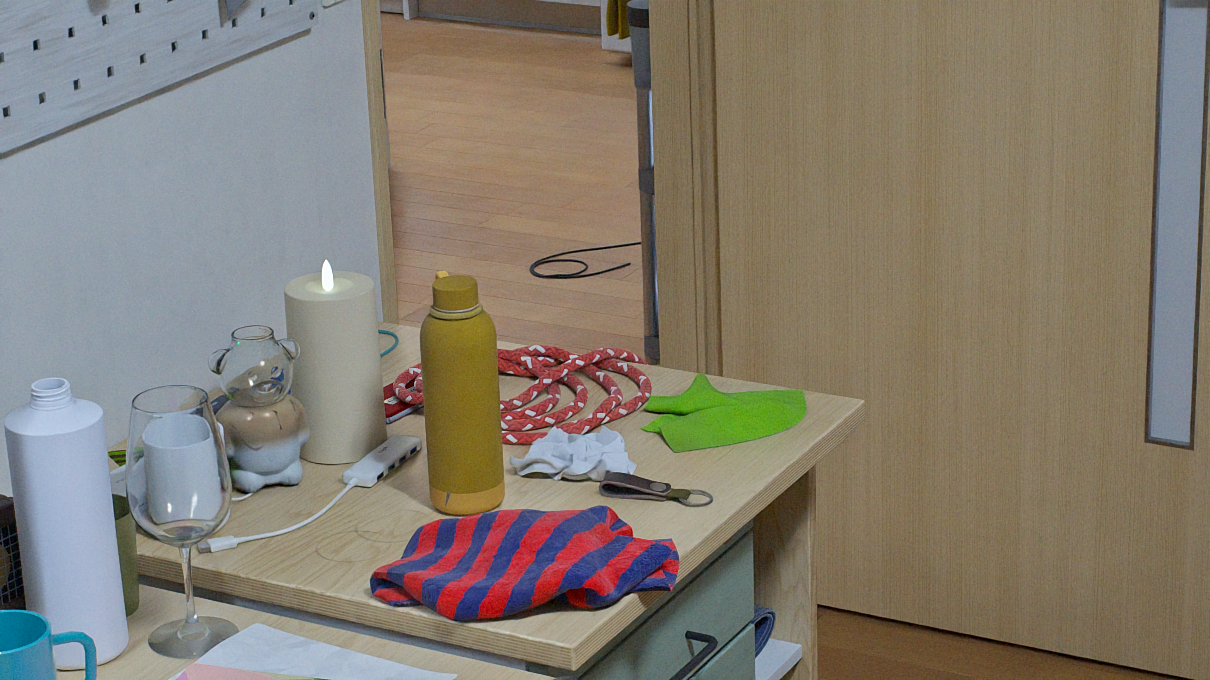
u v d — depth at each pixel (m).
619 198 5.874
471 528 2.413
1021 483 3.757
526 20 7.308
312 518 2.537
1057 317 3.648
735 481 2.590
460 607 2.323
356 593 2.392
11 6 2.481
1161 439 3.639
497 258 5.531
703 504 2.537
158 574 2.488
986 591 3.840
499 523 2.398
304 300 2.609
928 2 3.590
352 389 2.640
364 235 3.082
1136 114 3.501
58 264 2.621
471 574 2.363
